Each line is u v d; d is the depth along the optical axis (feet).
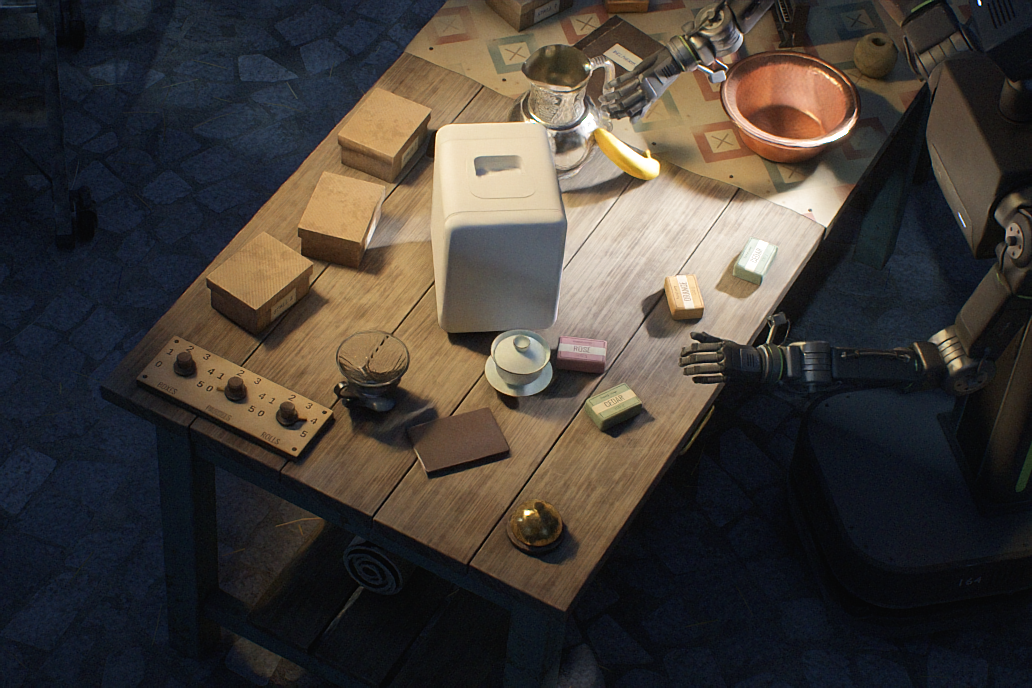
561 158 13.790
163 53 18.330
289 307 13.263
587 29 14.942
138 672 14.704
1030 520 14.872
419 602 14.365
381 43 18.570
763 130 14.440
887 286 17.224
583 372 13.109
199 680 14.698
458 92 14.501
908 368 13.064
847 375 12.843
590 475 12.646
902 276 17.300
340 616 15.077
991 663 15.164
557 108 13.663
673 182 14.115
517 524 12.254
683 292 13.418
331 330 13.190
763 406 16.418
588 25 14.967
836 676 15.013
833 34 15.057
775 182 14.164
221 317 13.202
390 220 13.765
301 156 17.705
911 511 14.857
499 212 12.603
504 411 12.893
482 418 12.805
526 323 13.158
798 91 14.535
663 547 15.578
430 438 12.693
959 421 15.093
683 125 14.432
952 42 13.262
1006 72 12.324
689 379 13.126
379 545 12.998
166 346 12.968
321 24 18.663
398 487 12.512
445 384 12.990
